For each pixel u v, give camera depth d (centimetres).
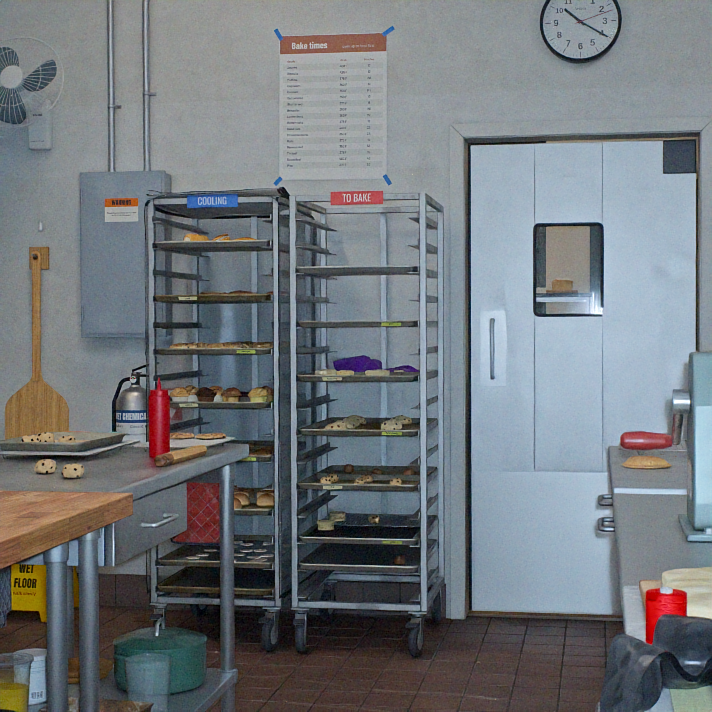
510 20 566.4
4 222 607.7
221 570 393.0
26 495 270.6
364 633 550.4
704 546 211.3
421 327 509.0
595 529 572.3
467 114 570.6
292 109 583.3
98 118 598.7
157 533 318.5
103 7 597.0
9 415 603.4
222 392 542.0
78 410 604.0
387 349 579.2
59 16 600.6
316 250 538.6
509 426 577.5
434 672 488.9
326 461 576.0
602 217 568.4
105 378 601.4
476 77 569.5
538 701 450.2
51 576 269.4
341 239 581.3
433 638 541.3
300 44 581.9
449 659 507.3
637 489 287.5
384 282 575.3
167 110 593.2
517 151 573.8
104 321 587.7
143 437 581.2
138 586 600.2
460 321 572.0
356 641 536.8
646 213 565.3
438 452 567.6
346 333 582.1
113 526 289.9
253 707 444.7
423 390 509.5
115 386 600.7
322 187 582.2
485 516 580.2
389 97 576.1
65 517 239.8
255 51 585.6
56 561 268.9
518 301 575.4
